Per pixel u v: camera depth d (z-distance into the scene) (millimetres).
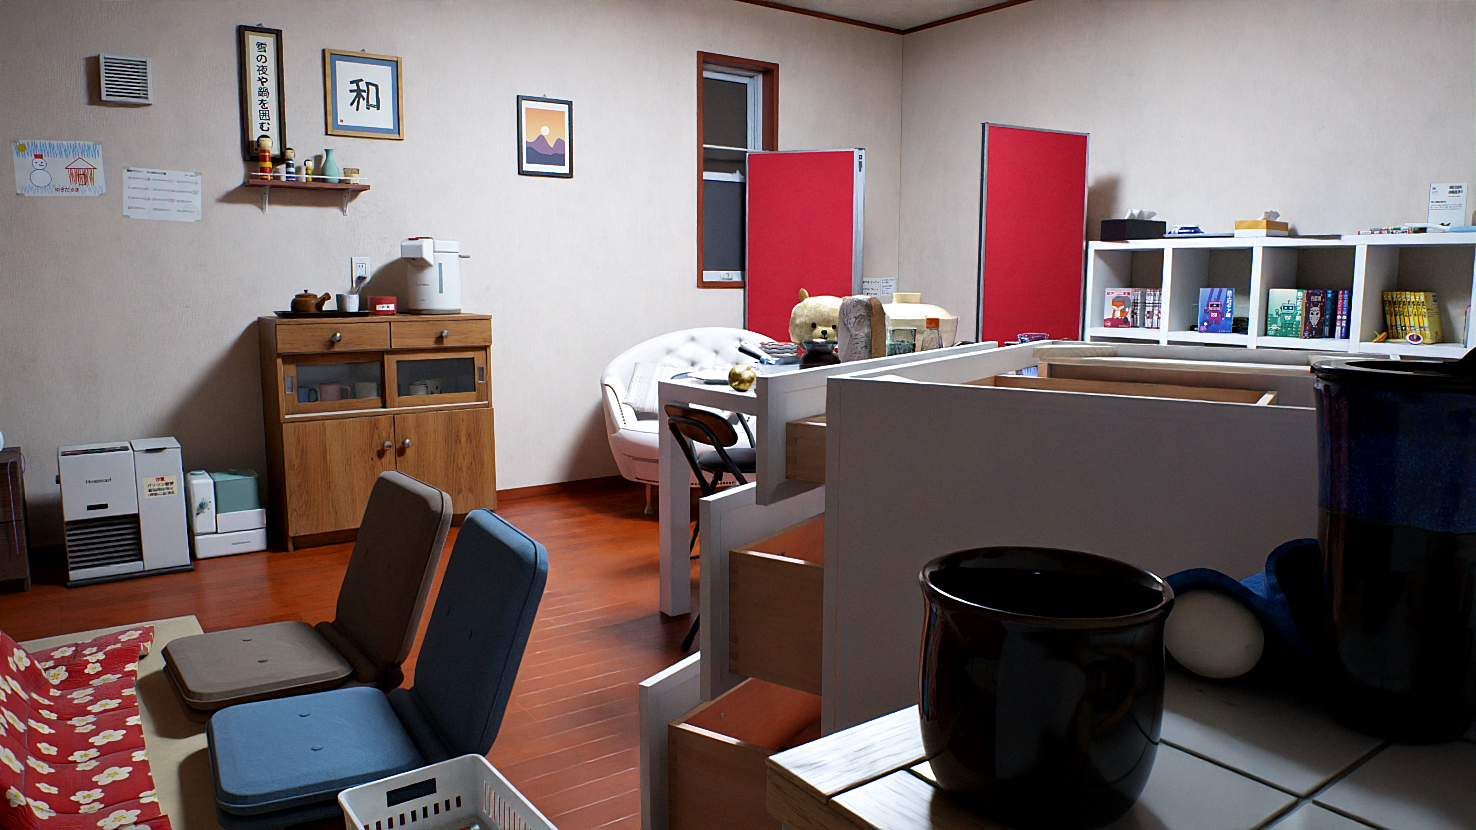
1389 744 405
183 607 2921
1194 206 4170
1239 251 4010
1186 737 412
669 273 4777
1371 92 3557
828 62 5204
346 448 3594
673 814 1468
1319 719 427
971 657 335
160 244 3502
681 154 4741
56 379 3357
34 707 2062
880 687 1185
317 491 3550
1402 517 384
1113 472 1007
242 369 3712
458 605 2089
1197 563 971
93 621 2785
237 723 1937
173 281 3540
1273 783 373
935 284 5439
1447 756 390
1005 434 1065
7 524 2971
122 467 3157
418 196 4031
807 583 1293
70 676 2296
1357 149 3615
